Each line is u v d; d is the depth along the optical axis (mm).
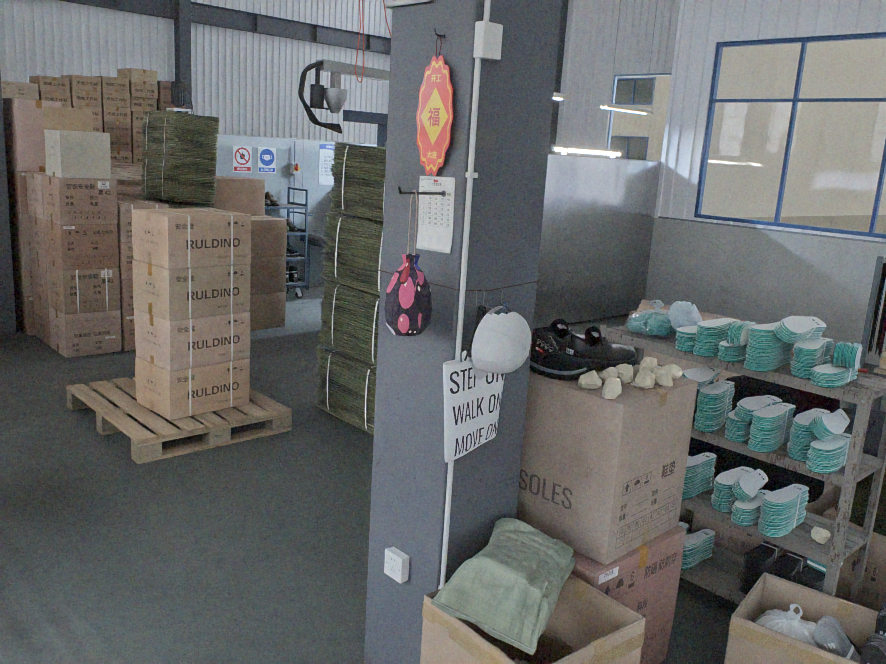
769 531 3009
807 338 2990
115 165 12463
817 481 3535
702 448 3888
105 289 6485
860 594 3304
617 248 9184
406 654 2572
